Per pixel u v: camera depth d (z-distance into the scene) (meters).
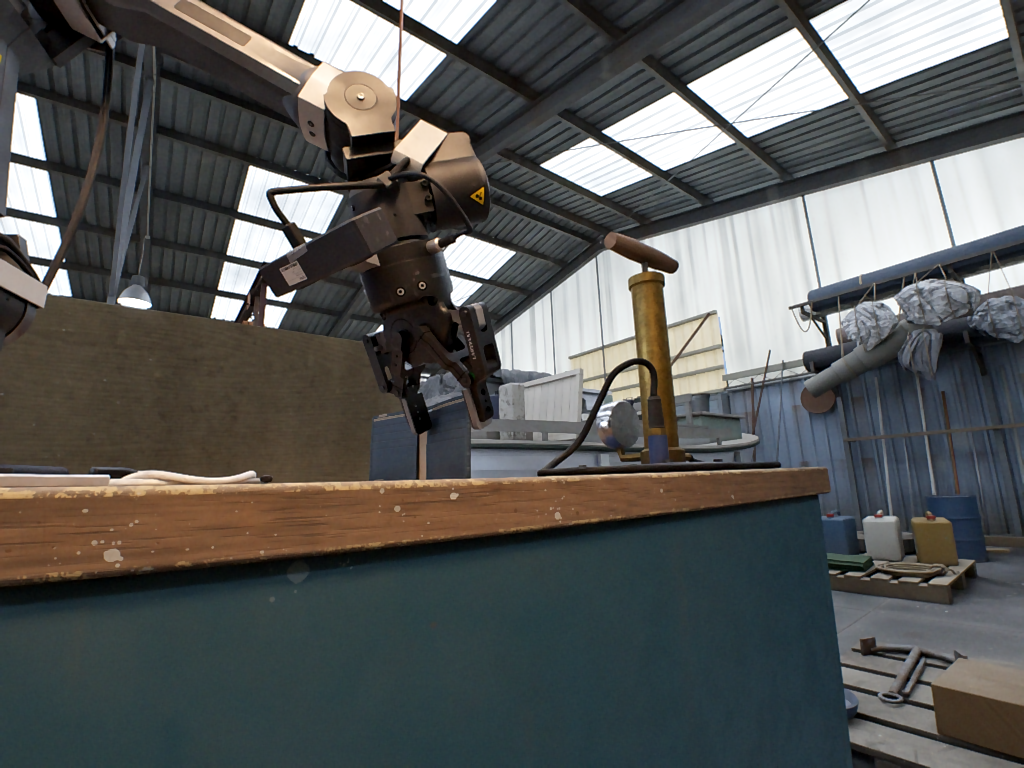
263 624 0.210
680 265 8.865
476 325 0.375
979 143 5.384
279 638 0.213
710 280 8.338
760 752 0.428
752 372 7.381
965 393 5.344
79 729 0.166
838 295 5.755
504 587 0.291
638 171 7.612
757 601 0.470
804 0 4.206
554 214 9.250
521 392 3.821
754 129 6.219
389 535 0.243
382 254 0.372
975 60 4.619
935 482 5.554
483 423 0.409
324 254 0.323
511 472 3.509
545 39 5.012
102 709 0.171
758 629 0.462
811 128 6.064
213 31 0.363
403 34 5.084
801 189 7.028
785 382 7.108
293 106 0.383
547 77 5.597
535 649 0.297
